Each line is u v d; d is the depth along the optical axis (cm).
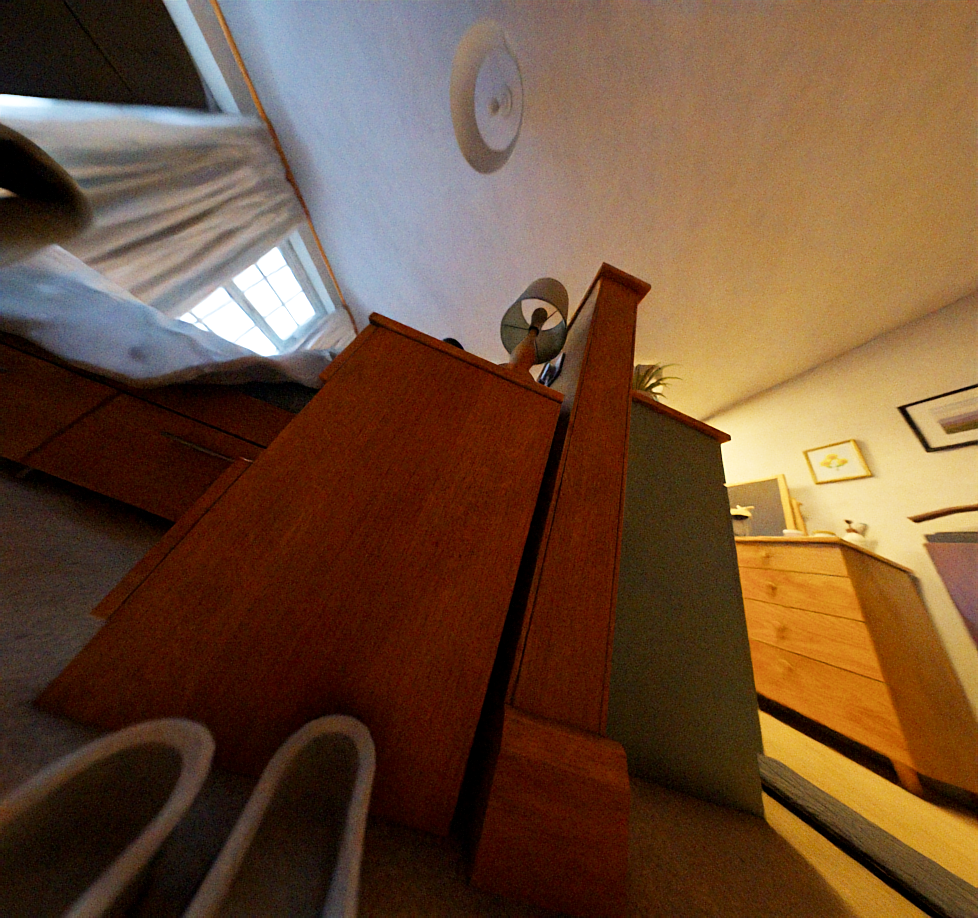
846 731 77.1
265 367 58.1
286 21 109.0
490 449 31.3
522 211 141.8
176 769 12.3
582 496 30.8
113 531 41.4
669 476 53.8
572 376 44.8
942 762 67.6
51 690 15.9
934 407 107.4
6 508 35.6
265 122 134.9
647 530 46.7
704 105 93.2
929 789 75.8
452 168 135.3
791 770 48.8
